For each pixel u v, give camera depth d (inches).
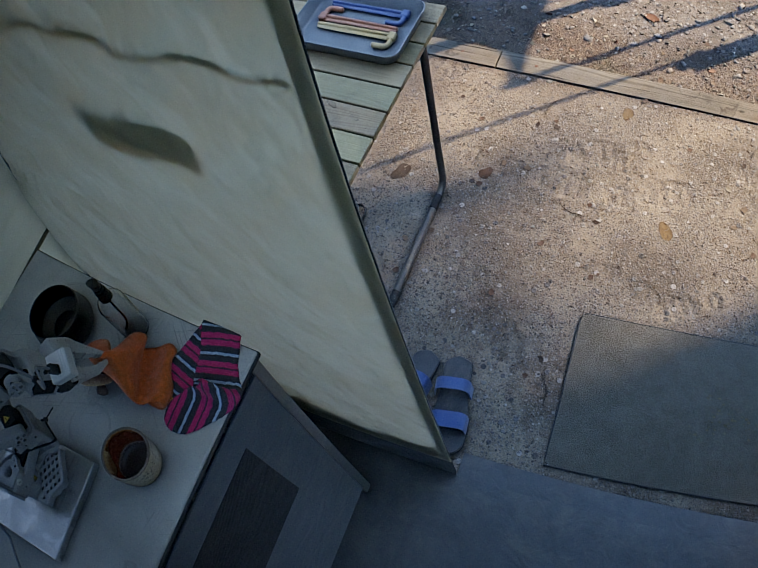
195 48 23.66
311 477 47.04
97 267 51.89
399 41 62.46
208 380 35.29
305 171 27.31
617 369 70.36
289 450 42.61
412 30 61.77
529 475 63.48
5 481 27.31
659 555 57.59
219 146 27.69
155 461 30.94
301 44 21.31
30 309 37.76
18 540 28.12
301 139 25.70
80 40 25.89
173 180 32.56
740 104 93.37
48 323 36.72
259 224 32.28
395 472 63.81
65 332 34.69
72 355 27.61
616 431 66.01
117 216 40.14
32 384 26.84
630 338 72.56
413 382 43.83
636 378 69.60
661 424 66.22
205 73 24.58
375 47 61.57
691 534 58.69
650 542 58.50
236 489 35.96
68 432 32.75
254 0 20.30
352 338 40.58
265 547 40.68
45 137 35.36
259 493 38.96
